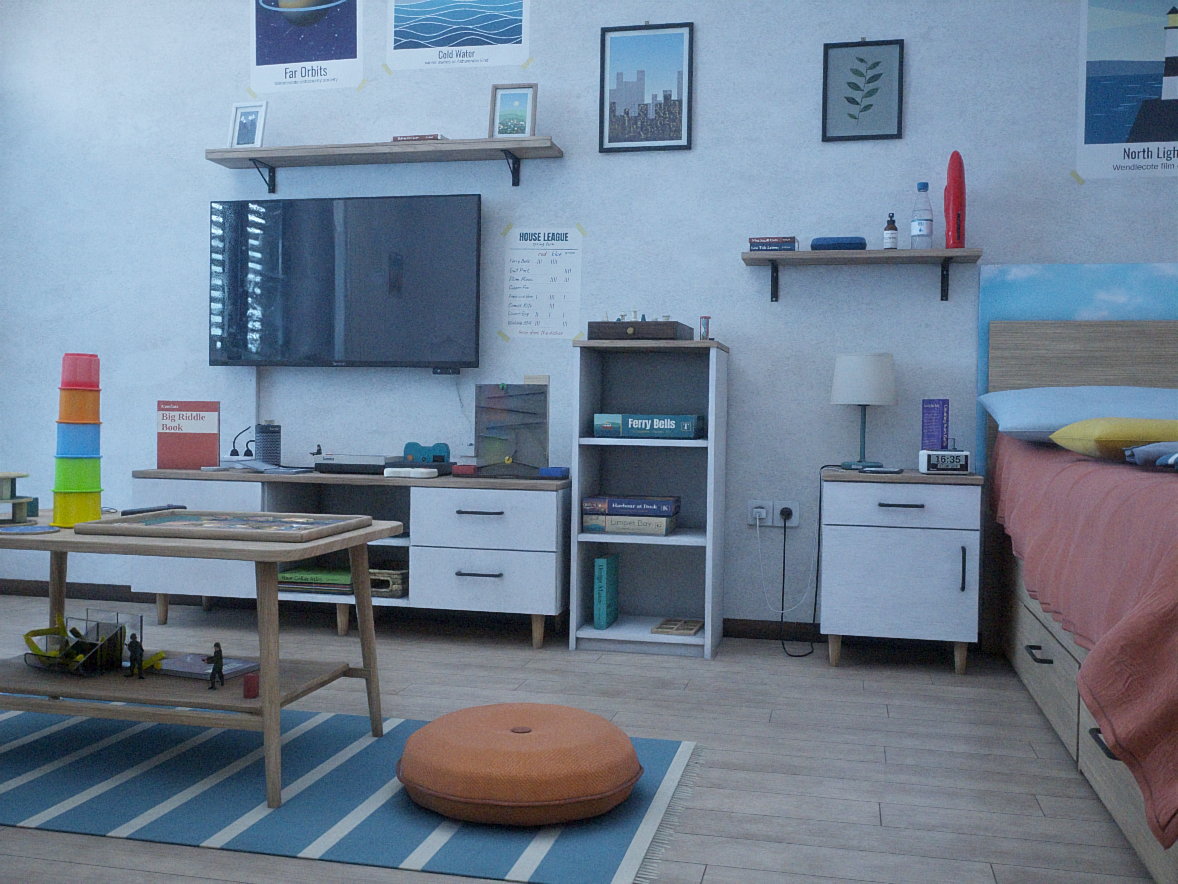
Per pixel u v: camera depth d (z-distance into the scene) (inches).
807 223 141.57
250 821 77.04
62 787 83.27
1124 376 131.95
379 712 97.23
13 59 166.06
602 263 147.38
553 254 148.73
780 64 141.94
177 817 77.57
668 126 144.95
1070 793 86.09
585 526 136.08
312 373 156.60
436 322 148.75
